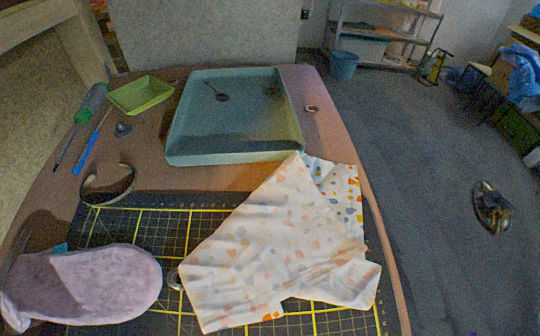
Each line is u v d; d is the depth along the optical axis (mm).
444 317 701
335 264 163
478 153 1427
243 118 289
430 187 1207
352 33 1891
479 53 2257
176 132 263
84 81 388
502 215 1039
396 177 1260
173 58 436
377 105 1784
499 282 762
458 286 791
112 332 120
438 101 1927
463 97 2060
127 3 317
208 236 182
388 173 1280
